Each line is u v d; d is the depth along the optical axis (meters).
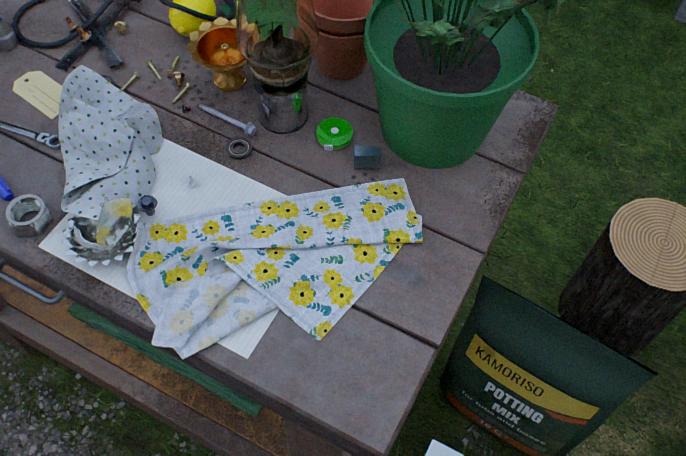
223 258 0.801
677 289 1.391
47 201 0.864
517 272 1.814
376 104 0.966
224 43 0.961
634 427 1.603
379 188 0.886
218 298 0.778
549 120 0.959
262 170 0.899
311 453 0.987
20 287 0.900
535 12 2.359
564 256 1.844
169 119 0.941
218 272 0.813
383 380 0.752
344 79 0.988
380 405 0.737
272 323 0.784
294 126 0.927
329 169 0.903
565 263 1.833
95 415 1.583
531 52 0.810
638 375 1.172
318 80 0.987
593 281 1.540
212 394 1.392
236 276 0.792
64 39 1.002
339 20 0.868
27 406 1.590
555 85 2.179
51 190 0.873
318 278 0.802
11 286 1.508
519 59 0.815
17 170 0.888
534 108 0.970
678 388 1.657
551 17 2.348
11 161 0.896
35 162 0.896
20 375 1.629
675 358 1.698
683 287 1.394
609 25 2.334
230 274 0.793
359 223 0.844
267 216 0.858
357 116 0.953
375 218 0.851
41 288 1.508
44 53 1.003
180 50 1.012
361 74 0.996
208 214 0.858
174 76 0.972
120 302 0.793
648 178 1.992
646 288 1.409
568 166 2.007
